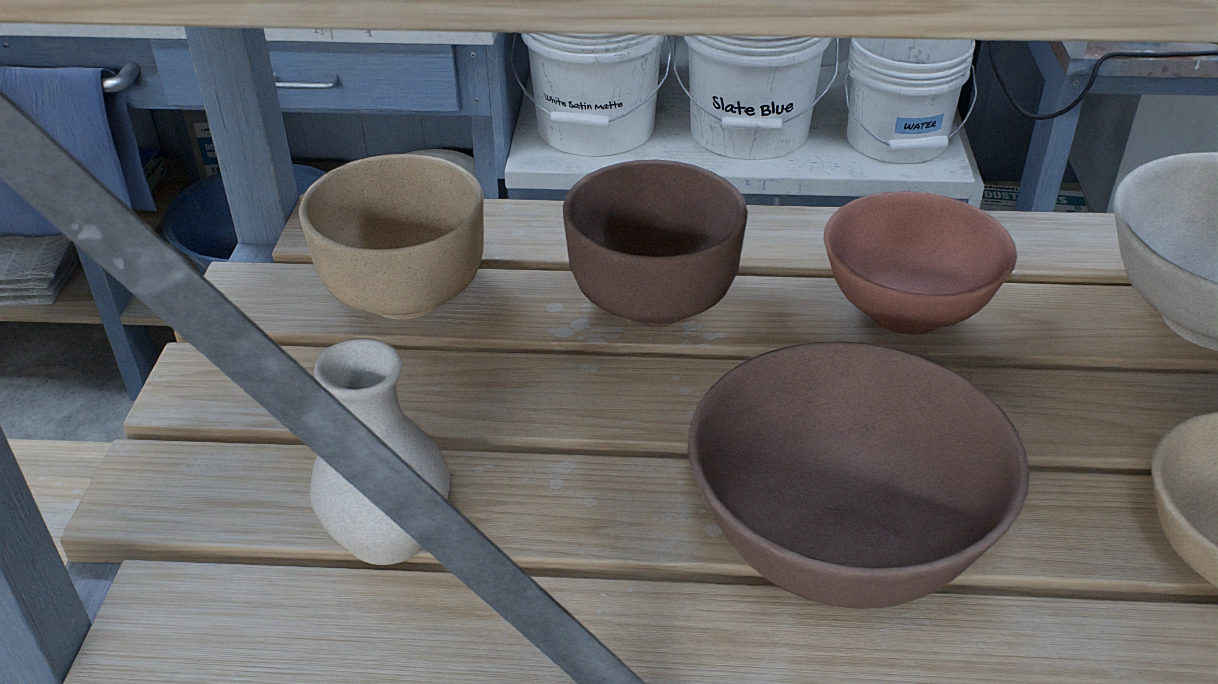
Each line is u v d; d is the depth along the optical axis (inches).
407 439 22.37
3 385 98.71
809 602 22.84
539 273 31.18
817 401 24.63
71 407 96.53
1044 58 77.90
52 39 76.12
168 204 103.77
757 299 30.22
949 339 28.91
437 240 27.29
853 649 22.00
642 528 24.33
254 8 13.03
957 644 22.07
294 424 16.86
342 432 16.90
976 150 100.62
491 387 27.73
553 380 27.89
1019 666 21.69
